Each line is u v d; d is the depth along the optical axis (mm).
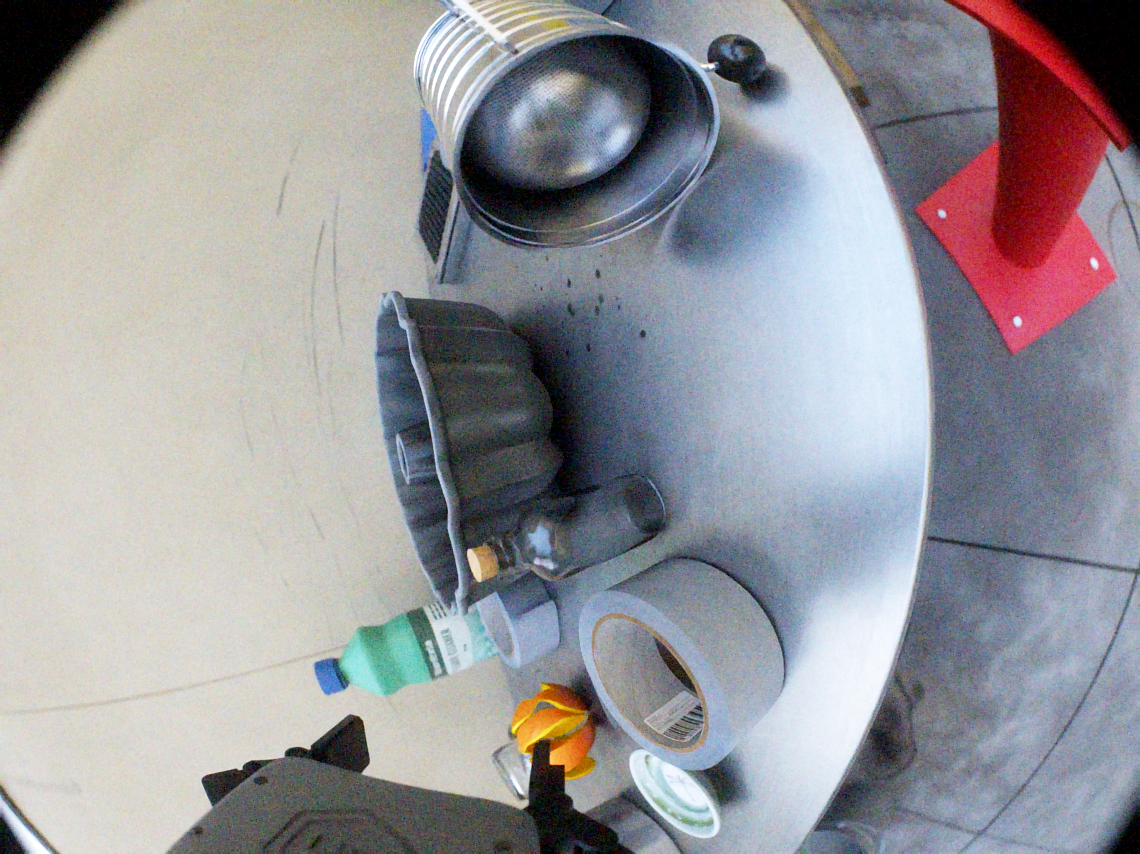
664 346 172
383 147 390
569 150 110
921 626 643
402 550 493
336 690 339
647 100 102
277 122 280
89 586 210
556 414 266
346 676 353
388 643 370
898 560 100
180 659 300
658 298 167
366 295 428
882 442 100
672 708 195
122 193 156
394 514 484
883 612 106
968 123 217
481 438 198
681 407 174
